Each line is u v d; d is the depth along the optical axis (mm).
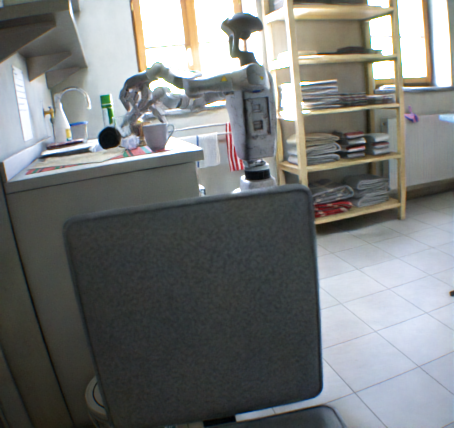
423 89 3345
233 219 677
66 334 1265
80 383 1320
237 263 695
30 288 1198
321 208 2952
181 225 670
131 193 1220
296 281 713
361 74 3175
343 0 2618
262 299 715
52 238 1183
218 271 695
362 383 1437
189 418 744
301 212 698
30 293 1207
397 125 2926
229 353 719
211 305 705
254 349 724
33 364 1241
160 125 1303
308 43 2990
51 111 2132
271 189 691
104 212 662
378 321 1820
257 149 1335
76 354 1291
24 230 1153
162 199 1251
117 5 2556
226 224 676
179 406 731
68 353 1282
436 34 3472
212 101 1539
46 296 1218
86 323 689
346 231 3009
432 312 1815
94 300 673
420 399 1300
